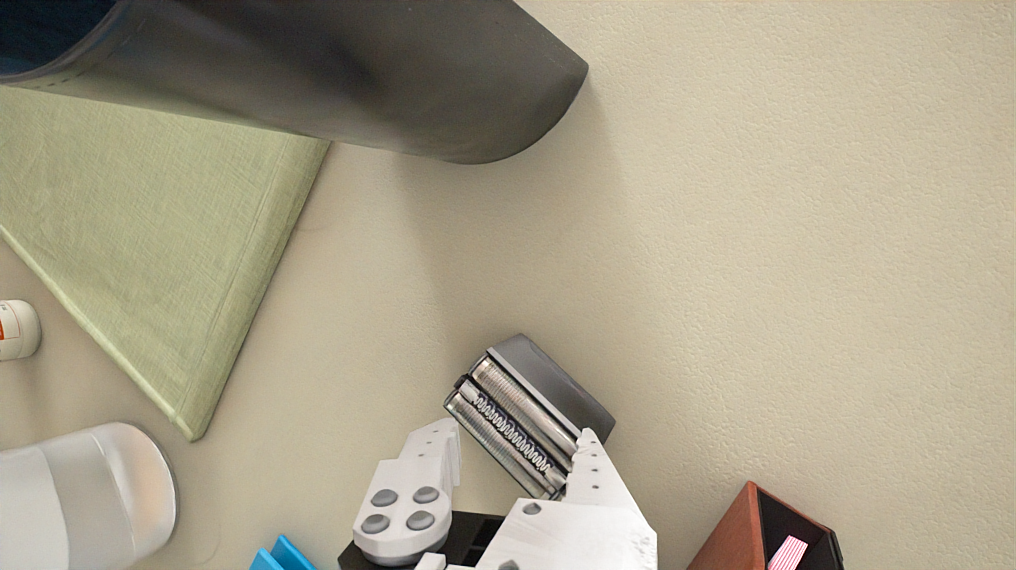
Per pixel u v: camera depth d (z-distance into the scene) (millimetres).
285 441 292
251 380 298
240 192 281
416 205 247
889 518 184
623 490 144
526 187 225
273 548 298
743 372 198
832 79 179
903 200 174
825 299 186
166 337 315
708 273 200
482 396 209
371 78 116
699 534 210
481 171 233
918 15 168
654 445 214
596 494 143
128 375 328
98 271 335
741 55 190
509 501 241
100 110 322
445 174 240
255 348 295
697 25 194
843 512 189
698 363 204
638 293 211
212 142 286
